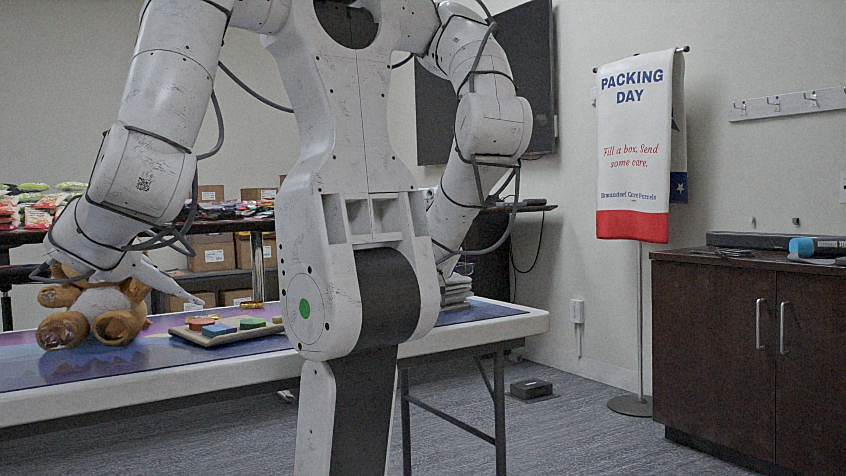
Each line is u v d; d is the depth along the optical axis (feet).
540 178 12.544
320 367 3.330
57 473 8.372
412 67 16.331
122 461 8.689
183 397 3.796
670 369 8.528
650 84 9.475
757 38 8.706
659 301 8.609
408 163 16.806
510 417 9.877
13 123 15.818
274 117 18.948
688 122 9.687
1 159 15.731
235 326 4.530
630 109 9.794
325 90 3.178
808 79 8.179
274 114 18.945
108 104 16.812
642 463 8.106
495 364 5.021
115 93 16.881
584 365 11.835
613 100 10.033
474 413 10.104
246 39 18.456
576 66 11.550
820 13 8.008
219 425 9.938
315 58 3.153
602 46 11.010
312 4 3.168
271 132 18.925
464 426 5.478
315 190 3.092
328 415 3.316
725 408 7.879
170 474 8.231
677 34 9.752
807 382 7.017
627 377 10.988
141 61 2.473
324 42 3.194
